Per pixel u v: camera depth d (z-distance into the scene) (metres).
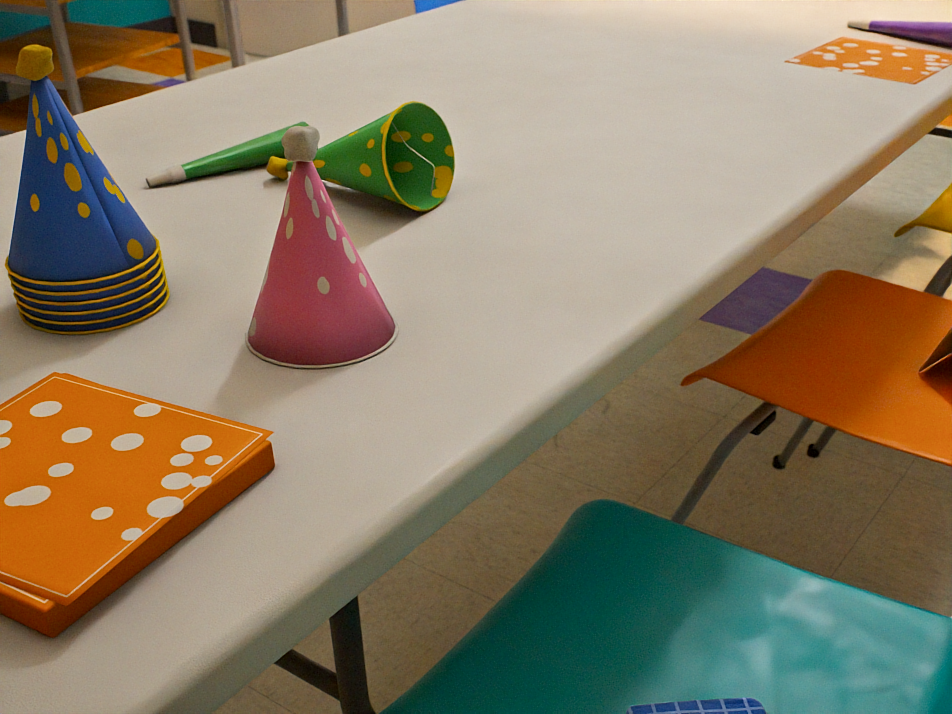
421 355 0.762
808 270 2.424
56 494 0.595
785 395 1.210
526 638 0.900
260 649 0.546
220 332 0.793
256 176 1.062
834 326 1.356
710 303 0.885
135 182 1.051
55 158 0.746
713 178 1.048
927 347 1.317
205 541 0.591
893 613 0.914
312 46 1.482
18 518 0.577
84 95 3.402
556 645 0.895
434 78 1.346
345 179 0.983
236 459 0.621
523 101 1.262
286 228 0.727
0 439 0.641
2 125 3.173
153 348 0.773
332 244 0.732
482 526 1.667
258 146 1.071
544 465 1.801
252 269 0.883
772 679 0.866
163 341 0.782
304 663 0.972
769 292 2.334
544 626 0.912
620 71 1.365
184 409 0.667
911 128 1.196
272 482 0.636
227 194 1.023
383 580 1.564
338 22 3.068
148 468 0.615
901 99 1.257
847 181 1.071
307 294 0.735
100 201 0.767
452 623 1.489
